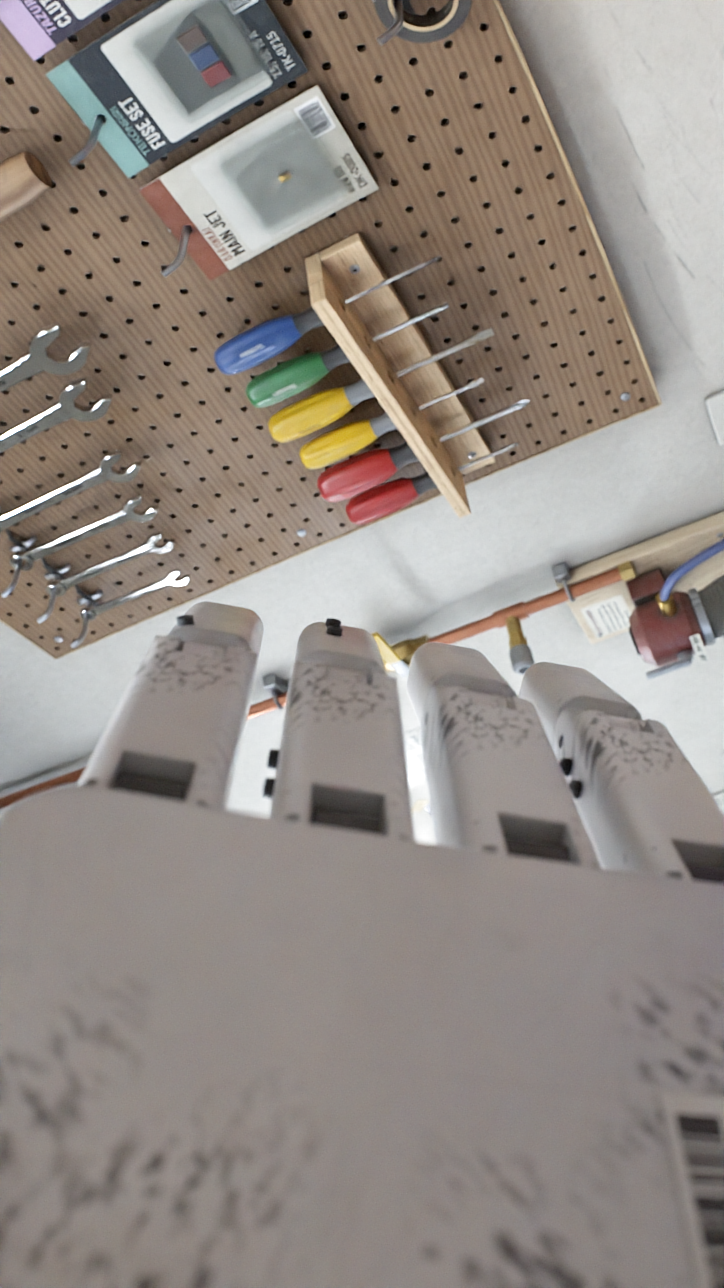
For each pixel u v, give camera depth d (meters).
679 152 0.708
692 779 0.125
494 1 0.584
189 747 0.108
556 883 0.083
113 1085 0.059
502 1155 0.059
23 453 0.856
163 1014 0.064
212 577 1.021
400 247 0.732
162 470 0.893
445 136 0.661
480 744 0.123
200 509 0.939
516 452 0.922
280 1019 0.066
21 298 0.728
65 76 0.581
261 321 0.774
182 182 0.655
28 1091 0.057
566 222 0.726
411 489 0.891
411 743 1.390
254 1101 0.060
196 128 0.625
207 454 0.883
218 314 0.764
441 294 0.771
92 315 0.750
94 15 0.554
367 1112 0.060
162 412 0.838
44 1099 0.057
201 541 0.975
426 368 0.814
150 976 0.067
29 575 0.987
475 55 0.614
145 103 0.605
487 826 0.104
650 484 1.011
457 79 0.627
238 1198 0.054
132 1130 0.056
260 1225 0.052
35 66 0.586
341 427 0.842
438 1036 0.067
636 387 0.869
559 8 0.612
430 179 0.687
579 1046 0.068
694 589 1.062
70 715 1.246
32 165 0.610
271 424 0.816
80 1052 0.060
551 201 0.710
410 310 0.780
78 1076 0.059
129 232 0.696
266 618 1.127
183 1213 0.052
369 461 0.860
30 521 0.925
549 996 0.072
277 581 1.076
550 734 0.153
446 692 0.139
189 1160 0.055
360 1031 0.066
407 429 0.802
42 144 0.631
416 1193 0.056
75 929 0.069
